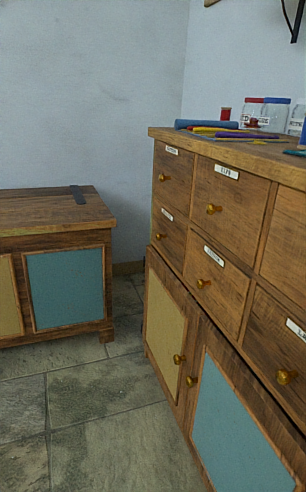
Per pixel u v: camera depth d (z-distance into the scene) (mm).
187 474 818
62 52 1228
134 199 1601
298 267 401
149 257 950
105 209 1113
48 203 1152
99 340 1244
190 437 766
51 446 870
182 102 1463
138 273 1771
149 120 1455
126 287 1634
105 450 866
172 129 801
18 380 1068
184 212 715
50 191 1297
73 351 1204
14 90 1229
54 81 1261
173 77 1407
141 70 1351
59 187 1360
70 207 1120
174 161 738
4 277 989
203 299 669
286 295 435
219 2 1102
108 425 934
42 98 1273
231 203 531
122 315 1420
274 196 432
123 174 1525
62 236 1002
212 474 669
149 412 979
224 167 537
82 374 1104
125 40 1282
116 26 1250
